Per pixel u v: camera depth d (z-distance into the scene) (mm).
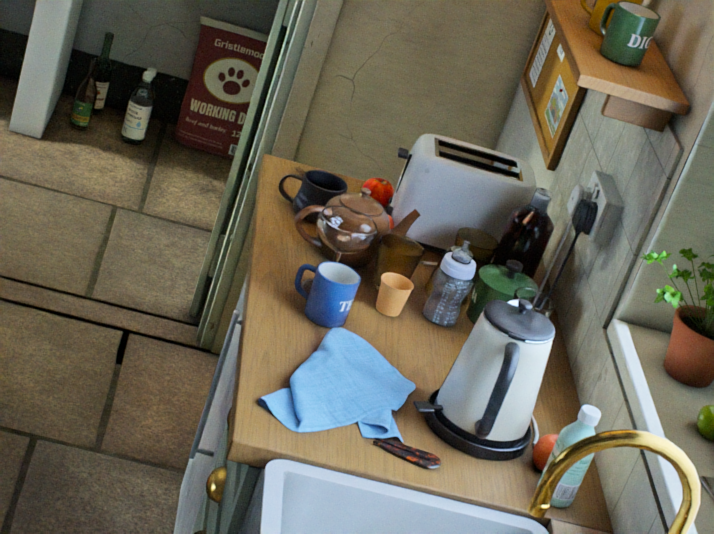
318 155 4043
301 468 2325
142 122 5308
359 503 2338
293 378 2483
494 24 3882
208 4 5427
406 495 2345
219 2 5424
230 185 4226
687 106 2594
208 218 5025
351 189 3265
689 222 2606
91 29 5462
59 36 5000
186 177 5248
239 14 5444
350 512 2345
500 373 2368
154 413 3957
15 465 3603
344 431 2432
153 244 4756
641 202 2697
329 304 2682
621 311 2683
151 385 4067
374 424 2471
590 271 2886
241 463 2341
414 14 3869
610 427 2547
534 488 2450
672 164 2589
